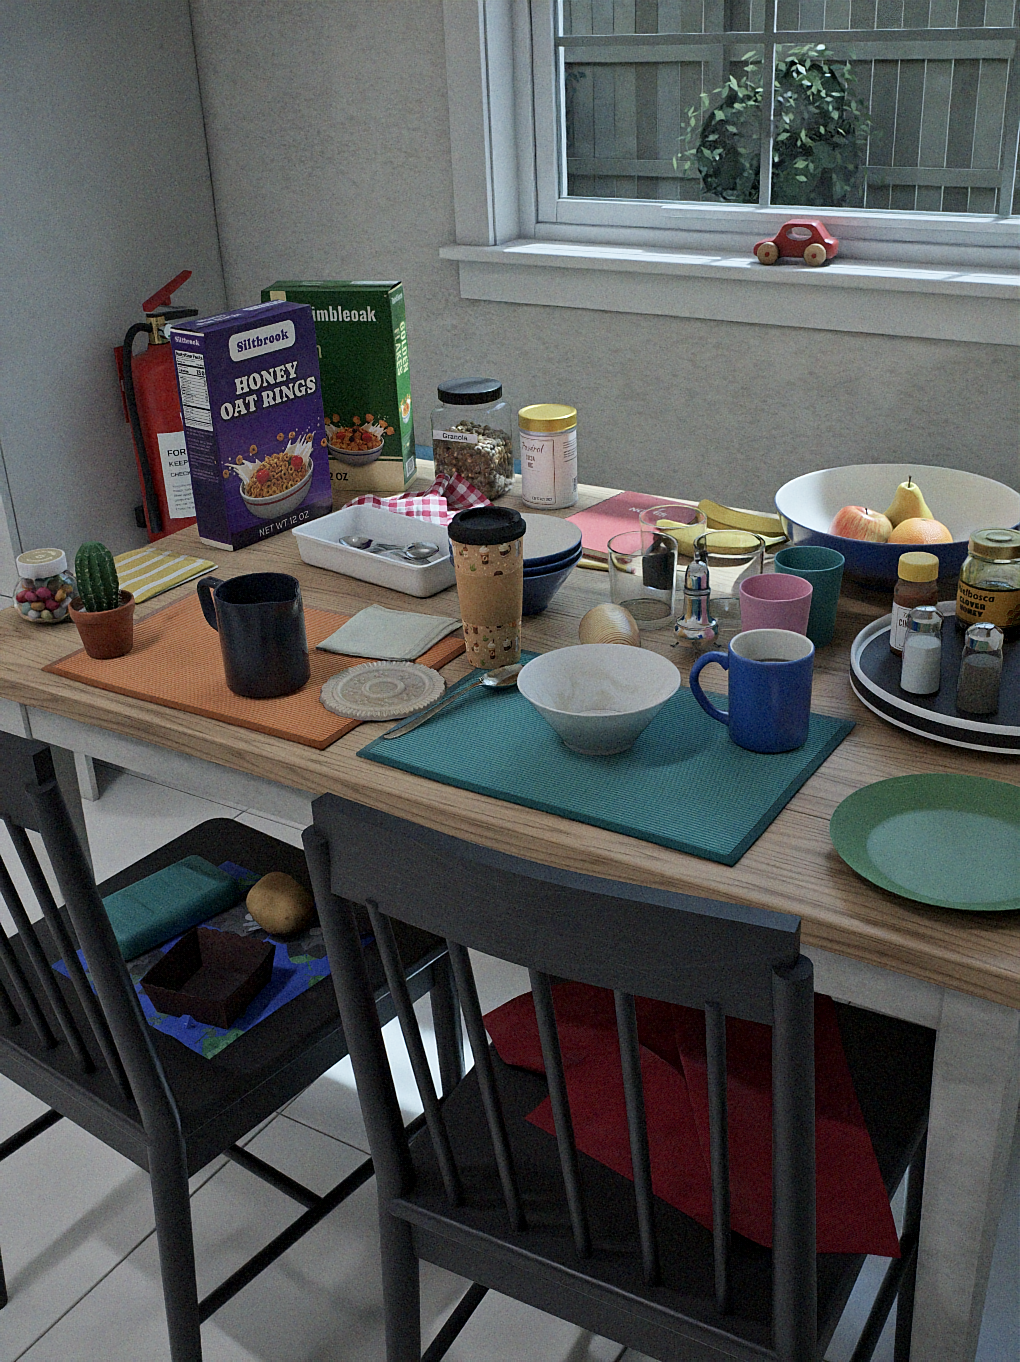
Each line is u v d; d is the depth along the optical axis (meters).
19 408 2.507
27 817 1.197
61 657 1.639
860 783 1.317
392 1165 1.265
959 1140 1.211
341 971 1.145
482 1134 1.351
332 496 2.112
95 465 2.677
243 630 1.476
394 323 2.018
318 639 1.647
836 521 1.717
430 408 2.715
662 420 2.463
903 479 1.831
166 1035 1.497
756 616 1.477
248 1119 1.465
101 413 2.664
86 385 2.621
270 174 2.699
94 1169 1.959
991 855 1.198
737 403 2.376
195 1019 1.510
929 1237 1.273
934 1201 1.253
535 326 2.523
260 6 2.565
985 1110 1.184
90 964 1.259
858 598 1.697
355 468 2.114
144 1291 1.772
